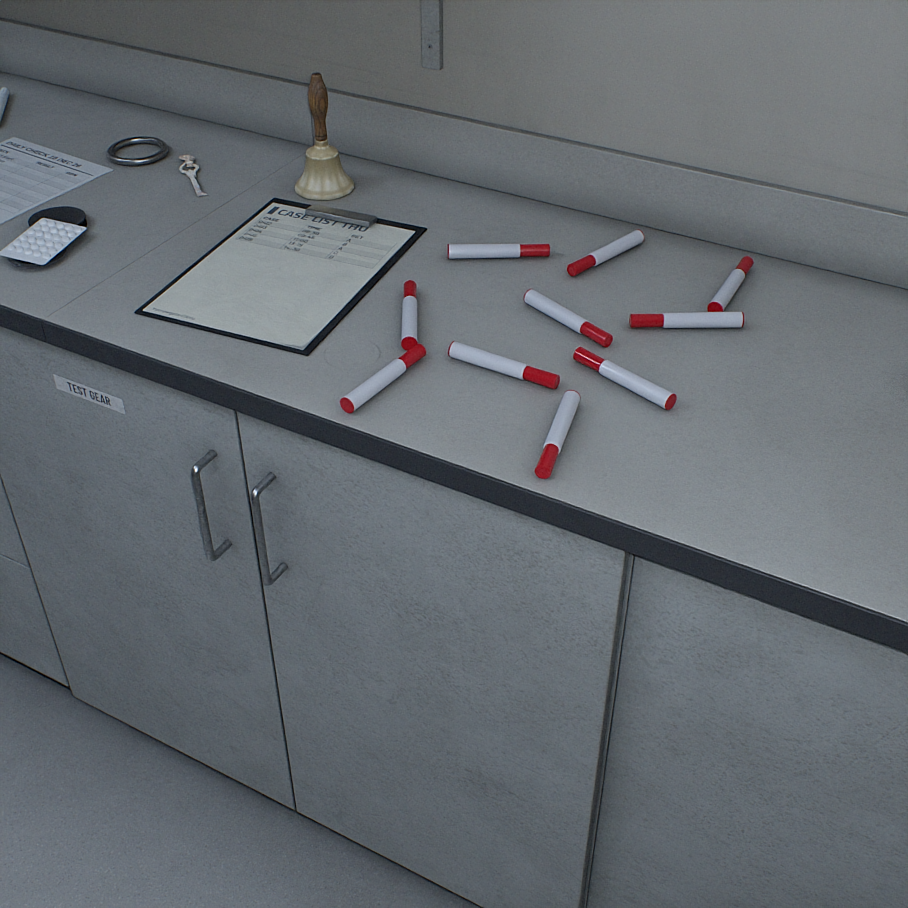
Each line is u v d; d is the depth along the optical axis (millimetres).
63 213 1467
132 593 1565
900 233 1301
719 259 1393
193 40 1680
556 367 1209
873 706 1031
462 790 1424
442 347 1240
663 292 1331
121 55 1746
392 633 1309
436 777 1438
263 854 1750
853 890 1188
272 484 1263
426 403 1158
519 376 1182
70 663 1794
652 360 1219
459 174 1558
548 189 1501
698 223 1420
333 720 1486
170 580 1493
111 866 1734
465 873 1539
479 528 1132
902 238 1303
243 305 1301
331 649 1392
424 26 1459
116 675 1735
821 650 1024
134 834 1778
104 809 1813
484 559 1155
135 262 1389
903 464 1079
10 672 2036
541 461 1058
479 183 1550
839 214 1324
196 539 1405
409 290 1304
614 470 1073
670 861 1322
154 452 1344
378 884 1710
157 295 1322
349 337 1256
